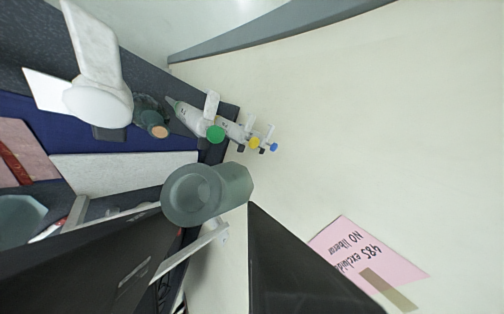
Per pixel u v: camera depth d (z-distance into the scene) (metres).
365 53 0.157
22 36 0.168
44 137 0.206
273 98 0.250
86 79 0.057
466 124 0.117
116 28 0.670
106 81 0.059
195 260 0.569
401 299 0.144
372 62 0.153
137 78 0.234
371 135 0.152
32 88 0.163
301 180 0.211
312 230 0.200
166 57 0.829
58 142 0.215
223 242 0.386
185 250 0.213
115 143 0.257
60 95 0.174
